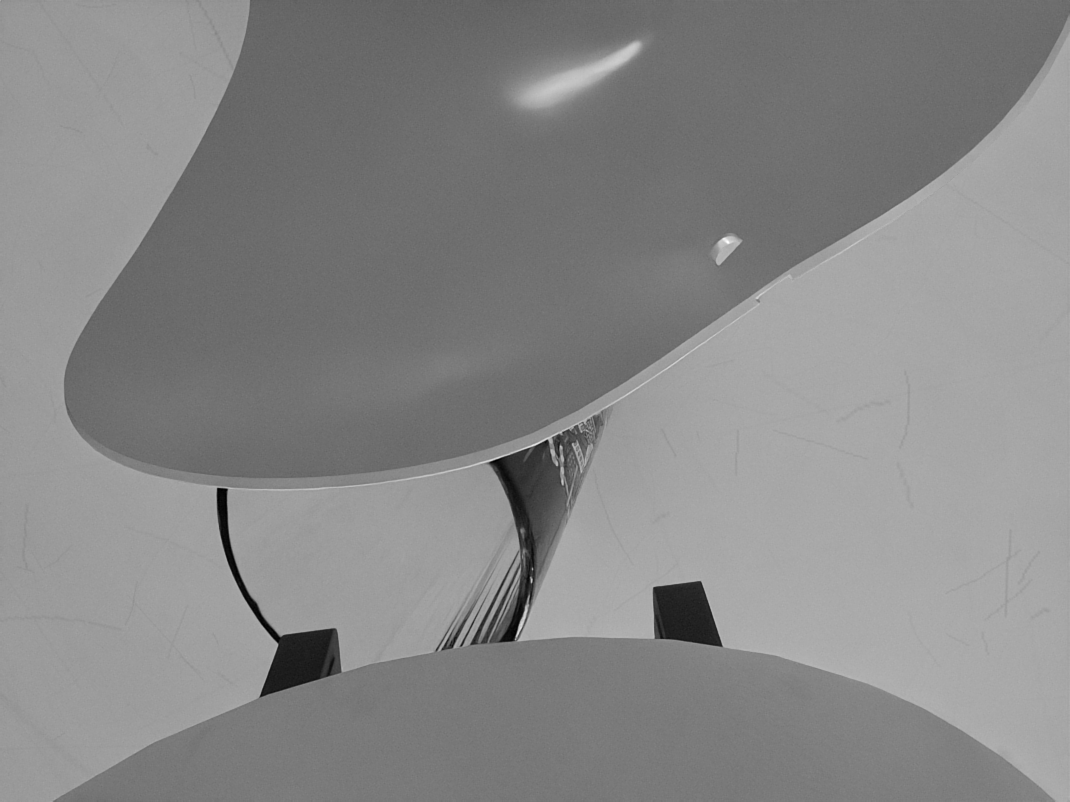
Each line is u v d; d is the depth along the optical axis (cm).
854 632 18.9
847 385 18.4
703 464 19.4
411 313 14.5
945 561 18.2
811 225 11.4
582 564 20.4
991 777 5.3
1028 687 18.1
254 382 14.0
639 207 14.1
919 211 17.7
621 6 16.2
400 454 11.7
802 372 18.6
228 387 13.9
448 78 17.4
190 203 16.6
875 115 12.1
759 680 5.4
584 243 14.3
